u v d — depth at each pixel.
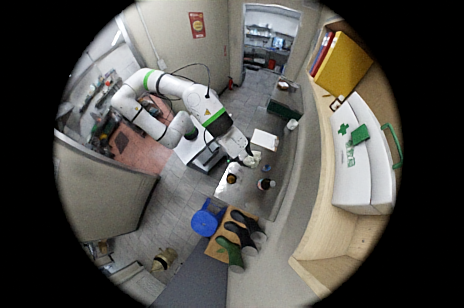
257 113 0.862
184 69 0.897
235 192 0.603
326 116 0.182
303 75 0.903
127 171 0.734
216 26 0.694
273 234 0.424
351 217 0.070
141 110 0.328
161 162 1.487
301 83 0.959
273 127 0.794
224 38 1.016
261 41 2.175
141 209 1.041
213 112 0.262
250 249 0.454
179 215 1.147
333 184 0.114
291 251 0.219
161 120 1.895
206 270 0.409
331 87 0.221
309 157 0.479
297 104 0.779
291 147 0.713
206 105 0.249
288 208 0.457
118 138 1.828
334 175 0.120
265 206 0.555
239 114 1.824
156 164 1.474
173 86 0.315
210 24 0.603
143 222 1.034
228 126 0.293
